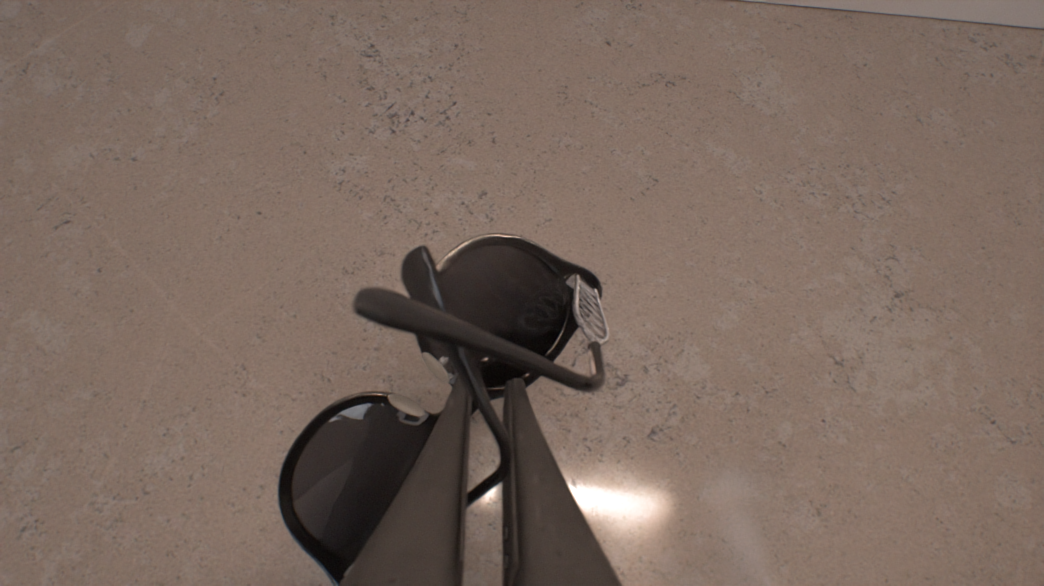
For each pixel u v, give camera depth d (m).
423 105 0.320
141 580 0.238
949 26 0.351
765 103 0.327
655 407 0.268
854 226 0.302
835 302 0.288
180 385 0.265
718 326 0.282
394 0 0.344
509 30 0.339
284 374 0.268
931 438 0.267
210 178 0.301
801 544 0.250
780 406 0.270
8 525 0.243
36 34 0.329
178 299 0.279
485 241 0.203
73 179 0.298
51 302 0.276
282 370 0.269
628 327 0.280
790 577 0.245
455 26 0.339
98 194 0.296
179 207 0.295
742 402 0.270
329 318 0.278
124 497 0.248
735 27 0.345
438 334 0.094
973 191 0.312
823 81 0.333
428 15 0.341
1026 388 0.276
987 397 0.274
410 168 0.306
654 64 0.334
